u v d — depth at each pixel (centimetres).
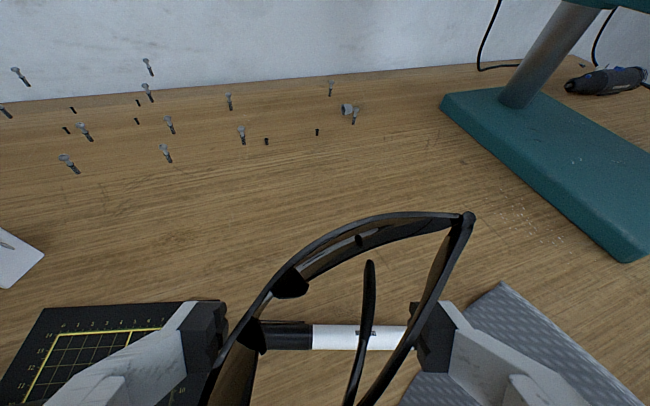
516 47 63.5
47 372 17.0
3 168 28.1
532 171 32.4
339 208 28.4
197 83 44.0
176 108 38.2
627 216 27.1
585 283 24.9
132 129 34.2
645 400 19.0
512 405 6.1
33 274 21.2
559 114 40.6
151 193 27.6
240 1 37.7
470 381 7.7
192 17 37.1
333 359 19.0
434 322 8.3
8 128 32.3
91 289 20.8
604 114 48.5
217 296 21.3
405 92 47.6
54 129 32.9
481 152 37.4
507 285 23.9
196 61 41.5
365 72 51.8
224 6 37.5
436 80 52.1
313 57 47.7
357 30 46.8
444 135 39.4
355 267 24.0
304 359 18.9
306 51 46.4
